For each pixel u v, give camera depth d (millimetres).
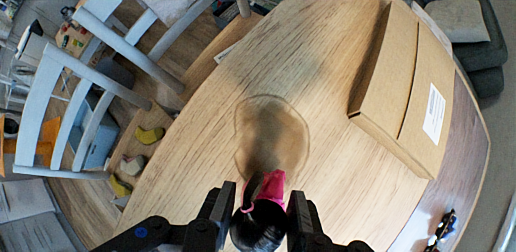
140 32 292
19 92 396
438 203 209
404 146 183
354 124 227
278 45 237
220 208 83
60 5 782
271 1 1011
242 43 238
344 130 226
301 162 224
